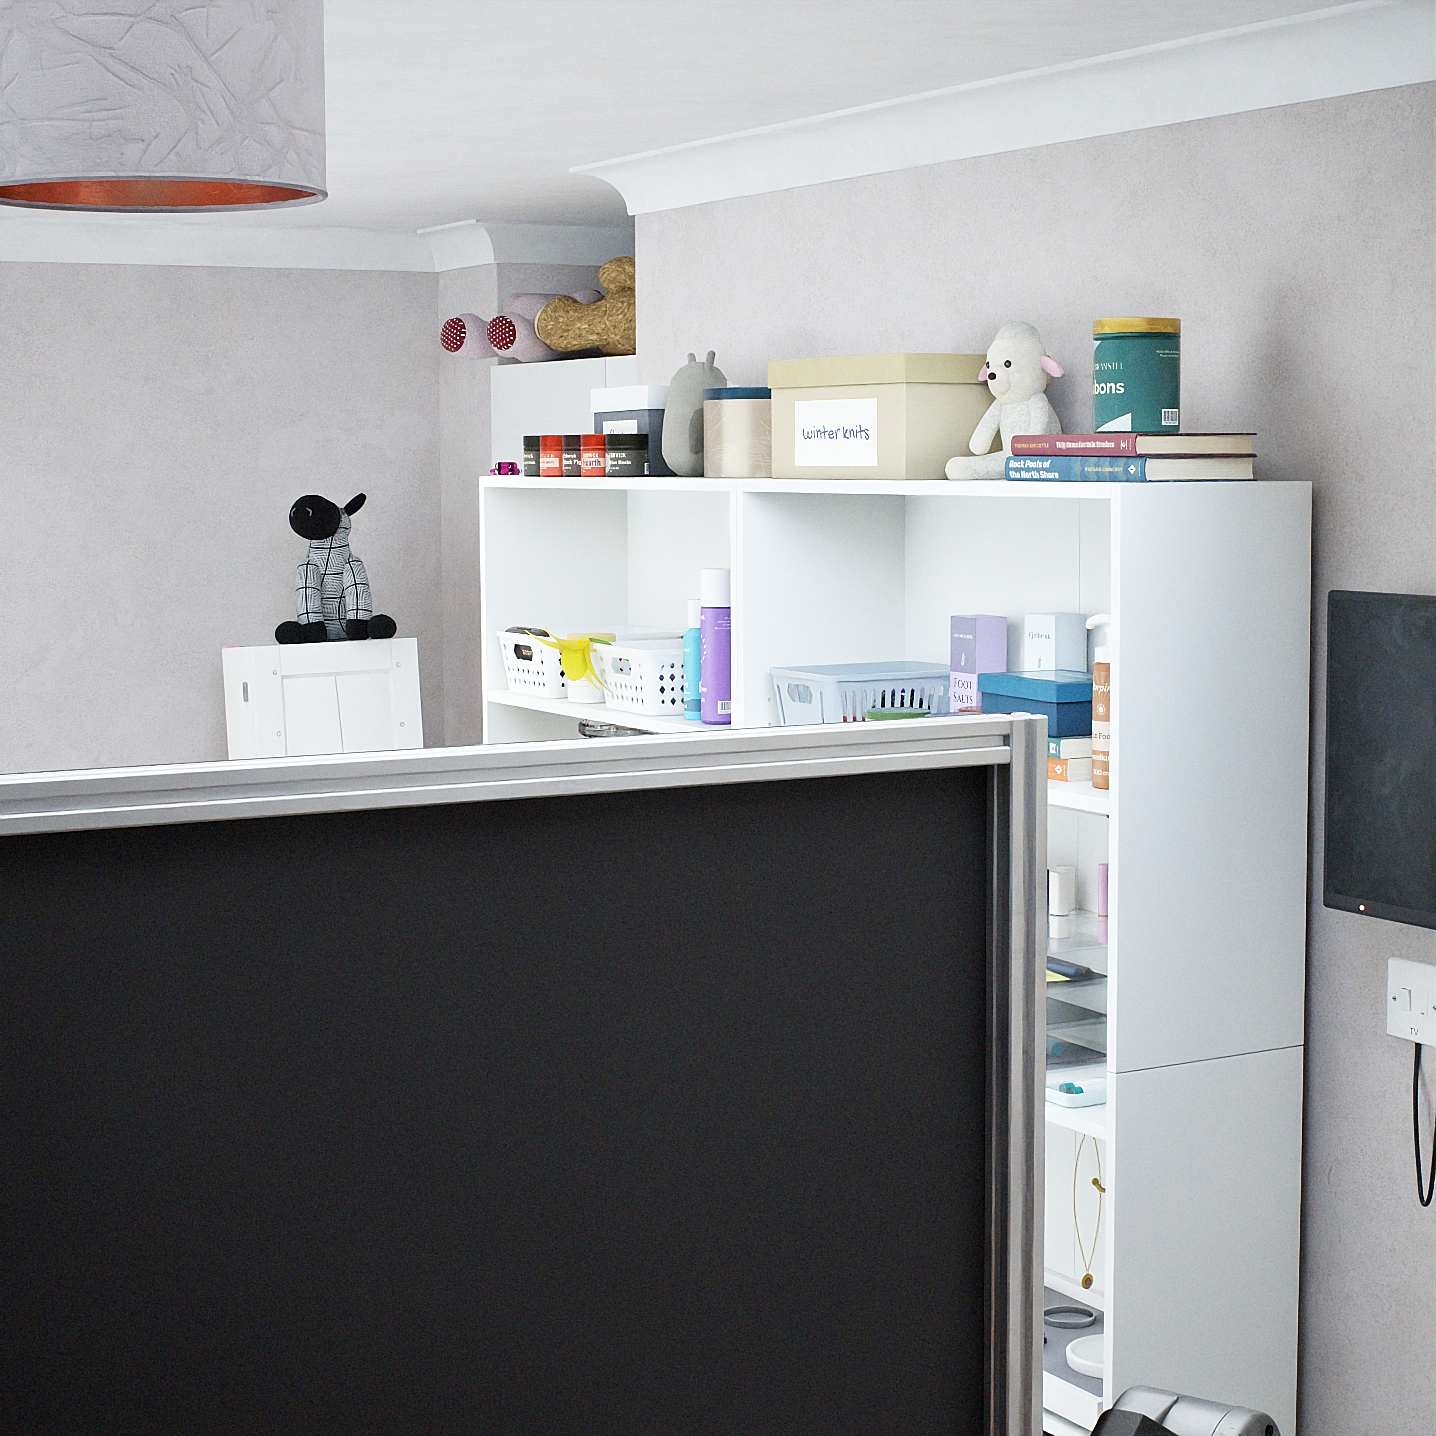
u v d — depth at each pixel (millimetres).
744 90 3385
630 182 4226
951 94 3368
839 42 2991
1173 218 3117
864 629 3568
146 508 5299
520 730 4218
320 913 1565
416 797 1555
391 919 1586
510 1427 1651
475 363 5421
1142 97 3129
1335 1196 2963
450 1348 1627
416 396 5563
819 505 3518
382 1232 1600
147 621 5318
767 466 3543
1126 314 3203
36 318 5161
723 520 4012
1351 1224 2942
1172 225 3120
